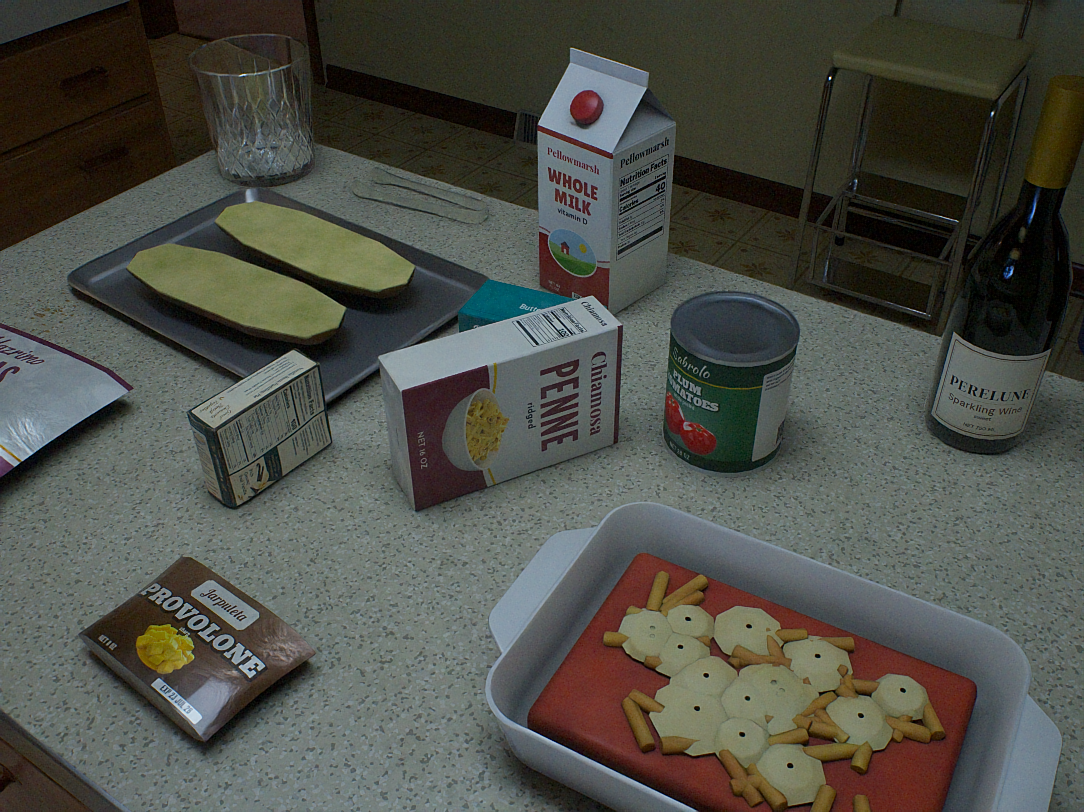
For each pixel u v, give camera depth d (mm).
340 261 1105
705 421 861
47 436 894
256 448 847
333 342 1047
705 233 3081
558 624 724
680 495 872
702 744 639
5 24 2041
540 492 876
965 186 2837
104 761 677
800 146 3049
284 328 1007
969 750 670
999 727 652
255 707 710
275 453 868
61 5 2125
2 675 731
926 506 860
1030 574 800
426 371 801
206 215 1240
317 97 3913
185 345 1019
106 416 959
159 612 735
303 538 835
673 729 646
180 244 1204
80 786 678
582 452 910
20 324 1080
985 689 694
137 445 926
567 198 1035
